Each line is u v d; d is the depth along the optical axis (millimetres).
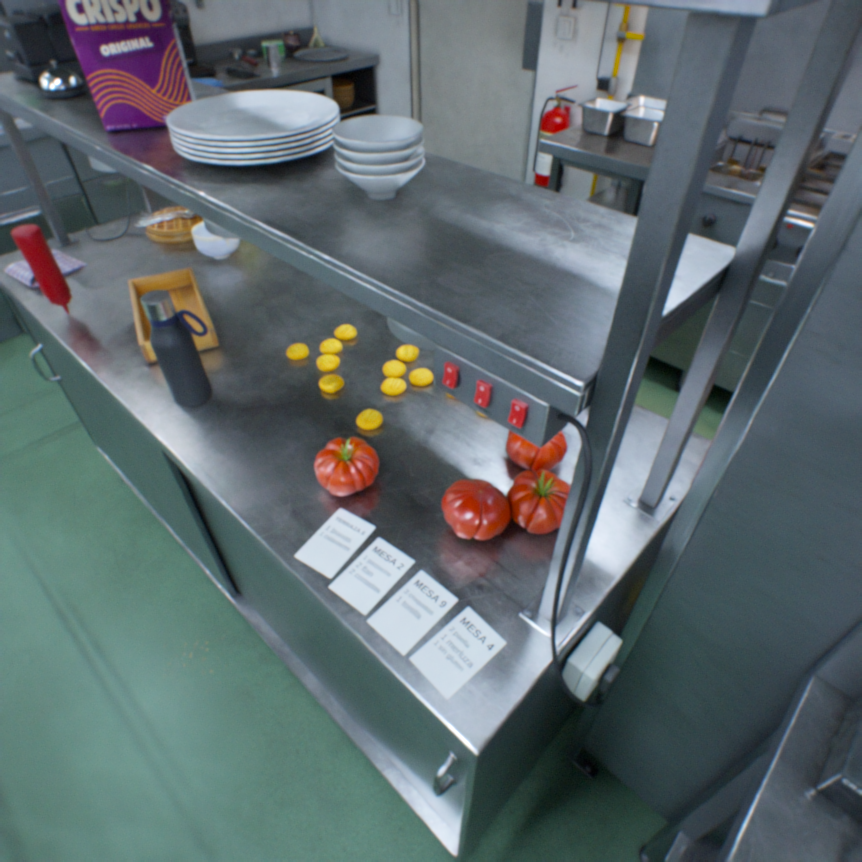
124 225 1727
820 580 675
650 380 2602
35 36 1243
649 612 930
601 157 2170
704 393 747
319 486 958
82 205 2787
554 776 1436
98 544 1960
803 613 717
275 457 1008
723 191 1923
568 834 1347
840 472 592
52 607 1787
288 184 828
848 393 548
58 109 1130
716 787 966
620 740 1223
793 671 778
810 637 728
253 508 925
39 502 2098
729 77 329
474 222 728
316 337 1282
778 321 558
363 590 813
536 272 630
